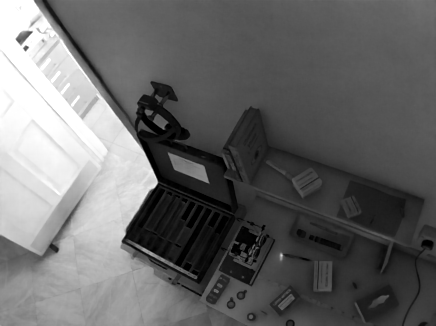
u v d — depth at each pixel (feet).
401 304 4.561
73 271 9.130
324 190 3.977
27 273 9.453
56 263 9.375
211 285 5.445
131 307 8.286
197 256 5.681
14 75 7.135
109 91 5.443
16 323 8.767
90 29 4.116
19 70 7.323
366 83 2.728
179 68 3.950
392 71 2.470
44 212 9.218
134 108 5.549
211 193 5.933
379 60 2.455
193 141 5.509
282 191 4.104
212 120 4.624
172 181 6.387
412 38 2.123
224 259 5.578
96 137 10.239
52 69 9.721
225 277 5.393
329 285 4.794
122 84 5.019
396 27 2.127
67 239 9.656
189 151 5.186
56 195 9.351
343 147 3.656
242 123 3.723
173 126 4.474
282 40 2.819
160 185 6.445
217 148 5.289
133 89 4.985
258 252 5.138
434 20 1.901
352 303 4.777
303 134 3.844
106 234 9.421
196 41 3.386
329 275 4.861
